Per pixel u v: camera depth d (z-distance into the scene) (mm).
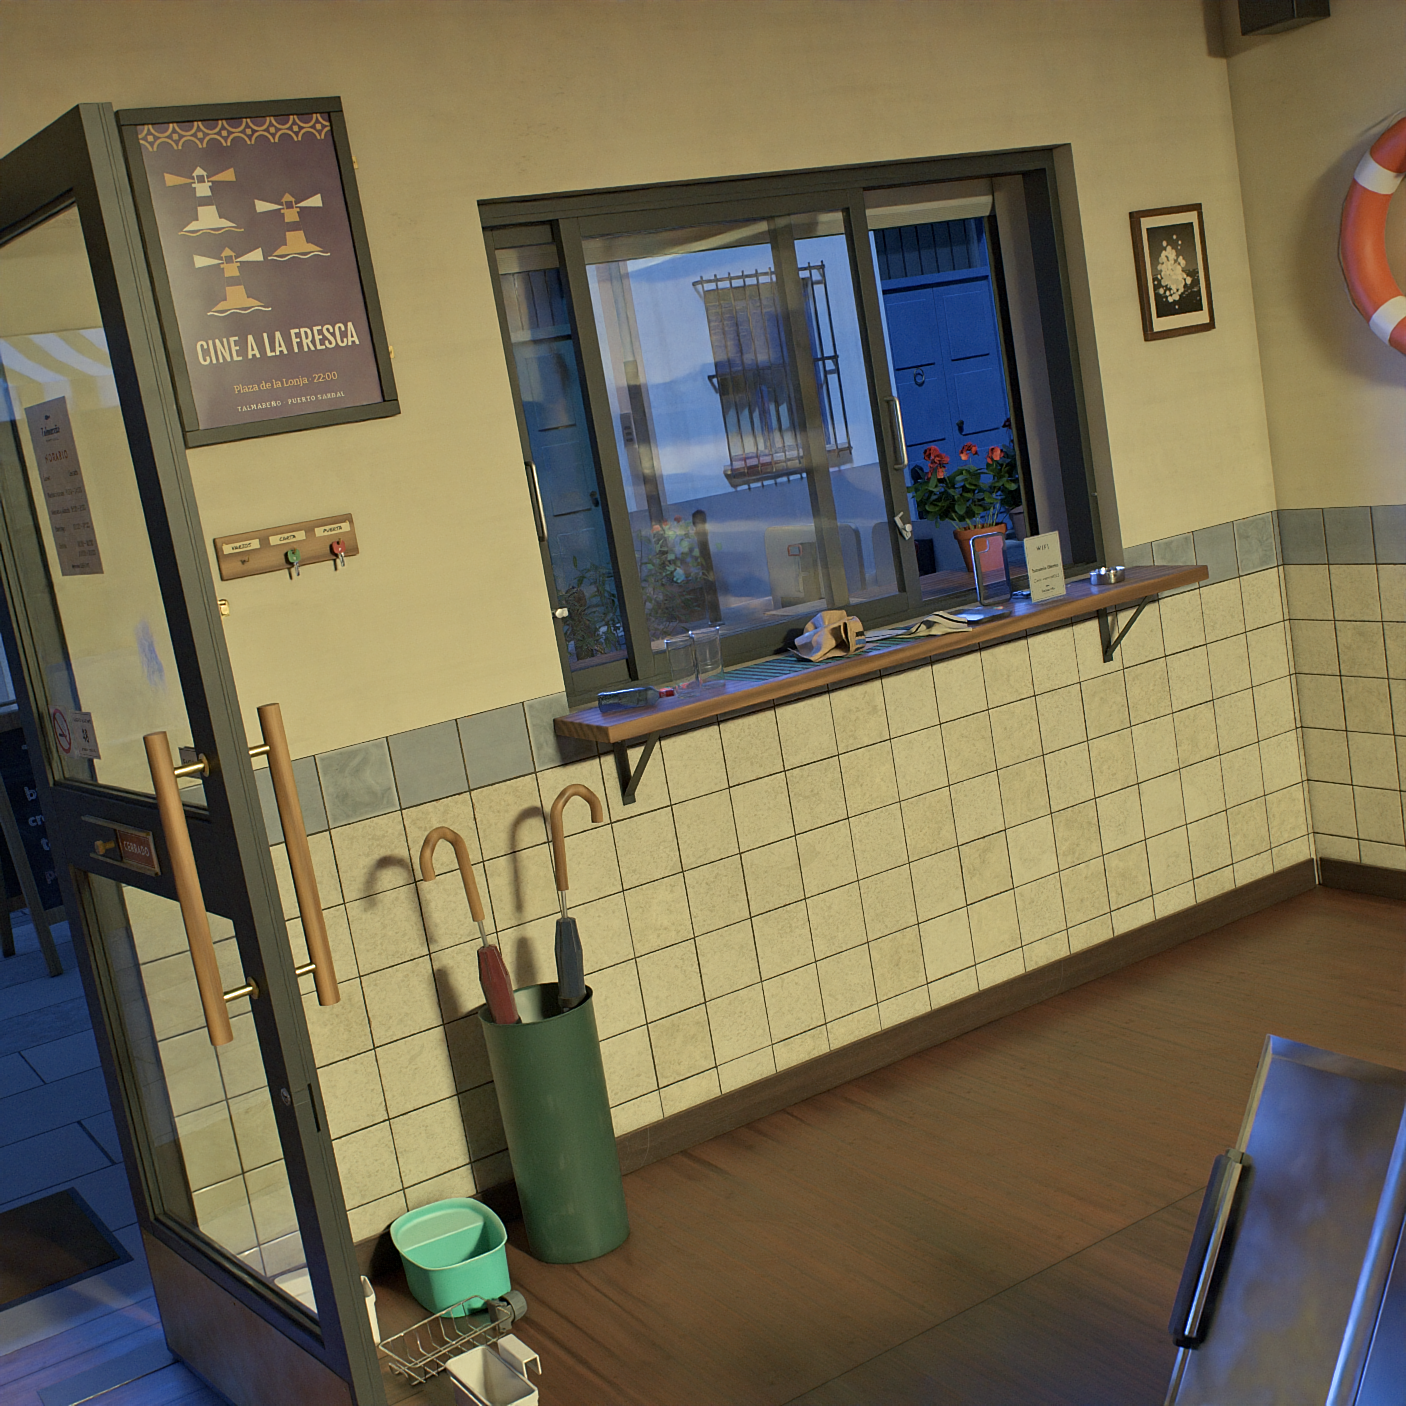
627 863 3814
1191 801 4690
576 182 3663
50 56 3122
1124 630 4420
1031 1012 4377
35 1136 4676
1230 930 4718
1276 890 4862
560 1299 3345
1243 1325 2364
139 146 3187
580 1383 3043
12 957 6586
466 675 3596
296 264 3359
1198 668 4676
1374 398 4458
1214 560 4685
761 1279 3293
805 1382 2932
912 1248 3314
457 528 3569
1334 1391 1734
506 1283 3389
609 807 3784
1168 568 4387
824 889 4088
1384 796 4709
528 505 3647
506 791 3657
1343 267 4350
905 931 4217
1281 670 4841
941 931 4274
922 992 4254
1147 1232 3229
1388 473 4473
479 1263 3339
